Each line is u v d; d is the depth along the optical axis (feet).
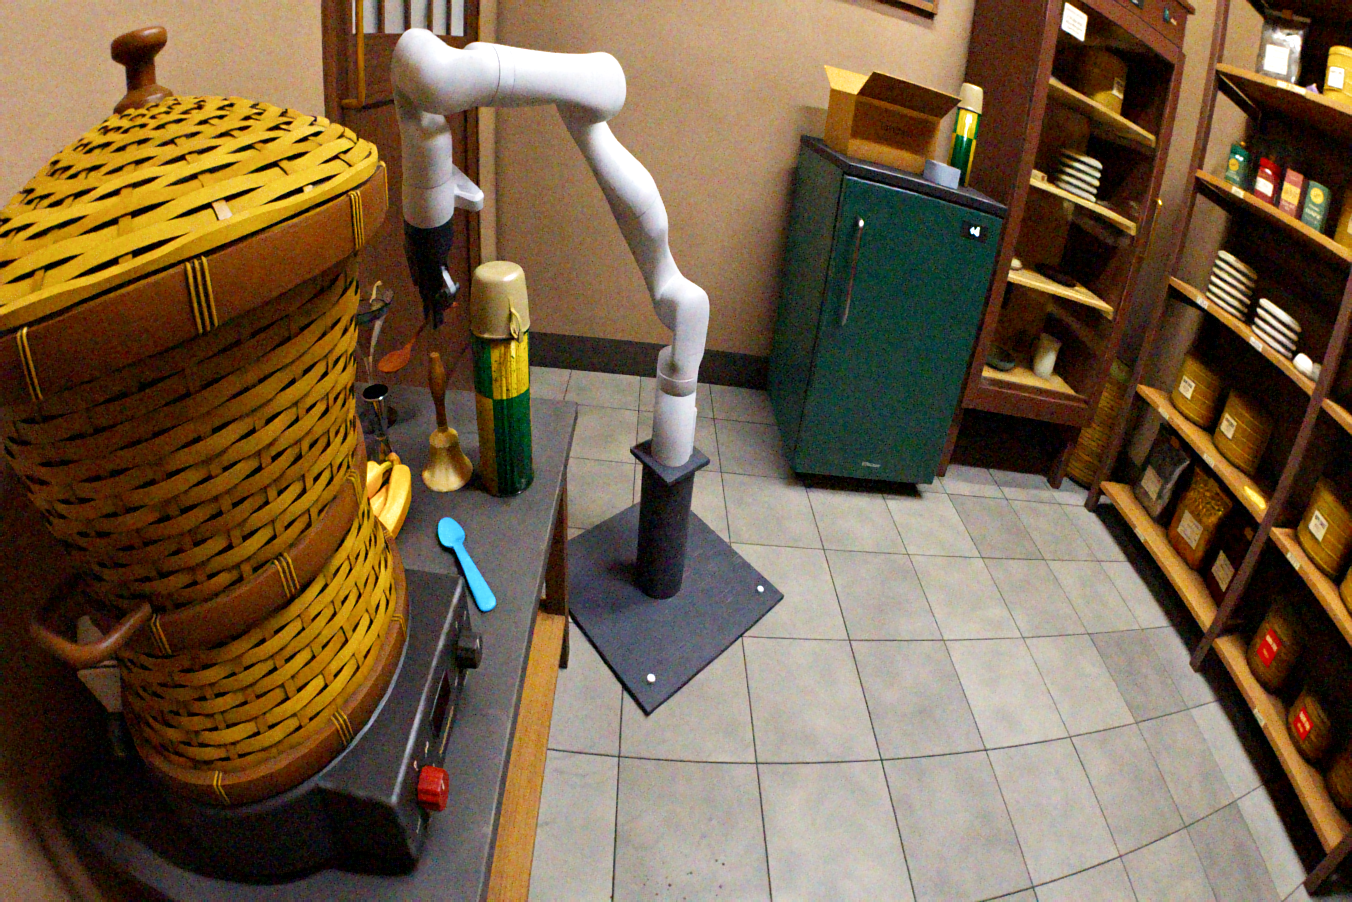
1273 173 3.308
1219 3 3.447
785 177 6.425
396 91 1.948
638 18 5.636
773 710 3.927
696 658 4.168
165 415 0.684
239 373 0.787
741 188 6.492
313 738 1.123
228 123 0.764
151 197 0.577
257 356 0.807
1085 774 3.482
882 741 3.766
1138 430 6.596
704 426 6.782
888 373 5.376
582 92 2.476
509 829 2.633
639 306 7.140
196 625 0.859
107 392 0.595
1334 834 2.078
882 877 3.007
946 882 2.958
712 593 4.692
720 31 5.701
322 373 1.010
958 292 4.992
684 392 3.850
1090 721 3.861
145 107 0.719
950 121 6.035
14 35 0.690
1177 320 5.788
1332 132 2.637
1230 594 3.832
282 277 0.754
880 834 3.226
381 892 1.250
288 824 1.097
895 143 4.854
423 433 2.884
